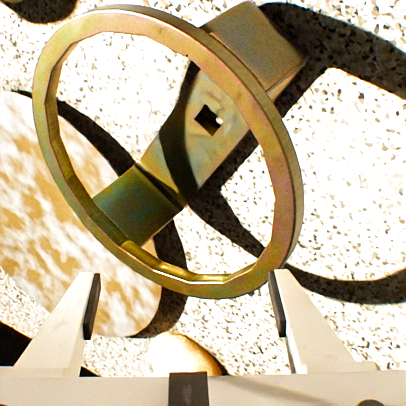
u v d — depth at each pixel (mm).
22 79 474
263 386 155
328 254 391
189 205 440
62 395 154
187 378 157
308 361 183
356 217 365
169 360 521
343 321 412
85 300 220
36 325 661
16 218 565
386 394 151
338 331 419
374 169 343
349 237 375
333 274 397
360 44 311
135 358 581
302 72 339
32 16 435
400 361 400
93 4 398
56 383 158
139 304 513
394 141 327
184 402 146
